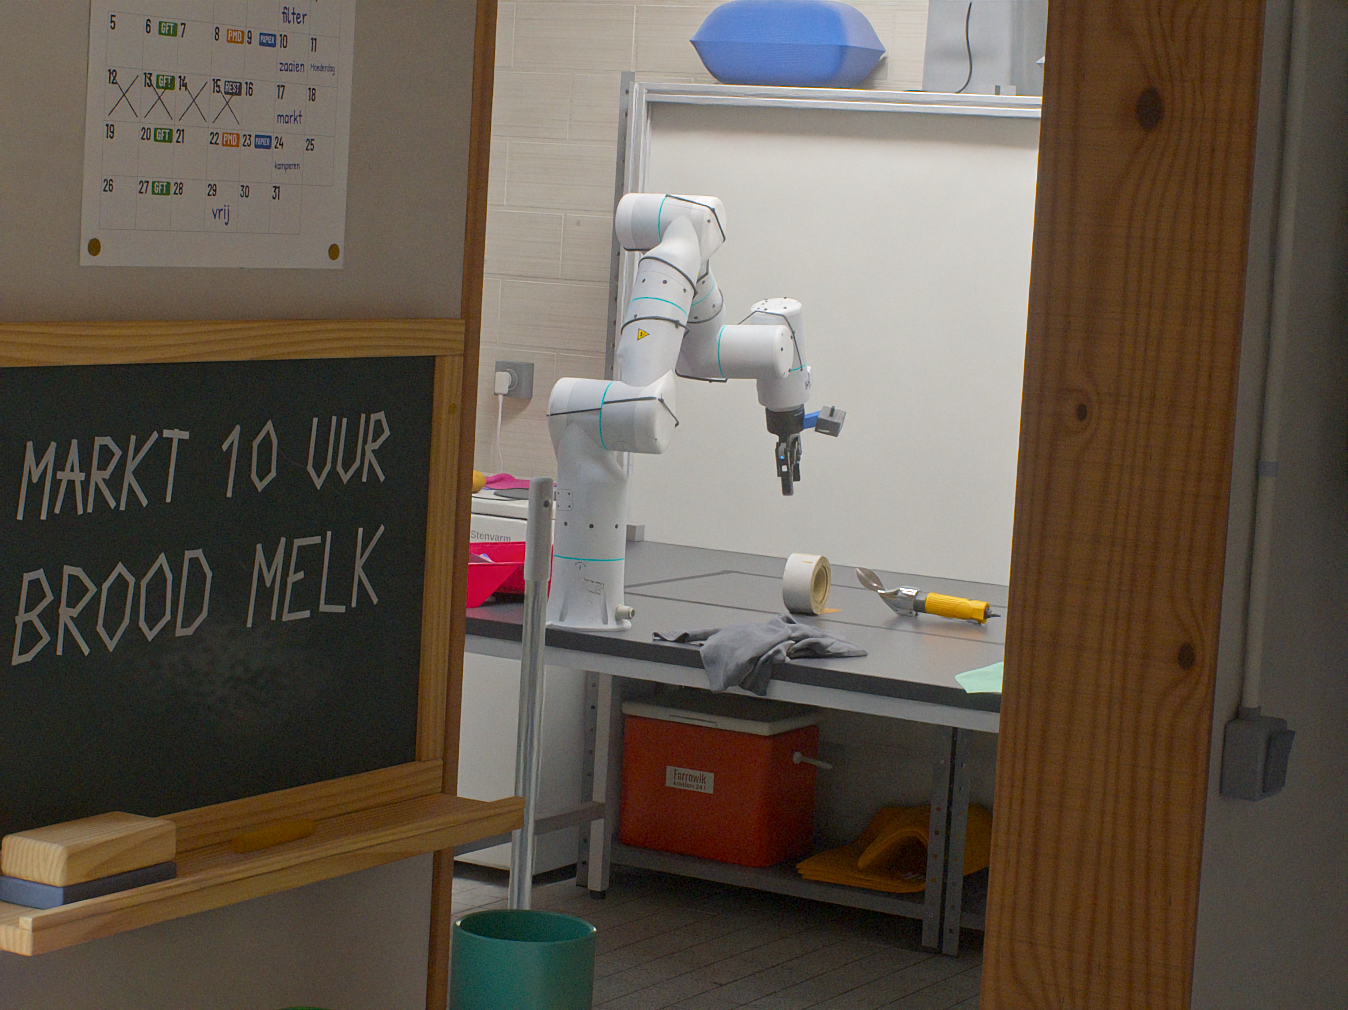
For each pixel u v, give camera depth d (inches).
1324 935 128.12
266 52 63.42
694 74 284.55
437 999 72.04
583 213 291.45
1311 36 116.12
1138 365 113.96
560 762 274.51
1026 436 116.39
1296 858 124.05
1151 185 113.30
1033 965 117.45
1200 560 113.16
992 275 249.15
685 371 230.56
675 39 285.28
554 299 293.54
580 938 64.82
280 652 65.12
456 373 69.21
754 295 260.59
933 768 276.06
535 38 293.02
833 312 256.80
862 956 255.20
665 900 271.37
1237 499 114.20
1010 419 249.03
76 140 58.88
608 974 244.61
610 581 212.03
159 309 61.44
